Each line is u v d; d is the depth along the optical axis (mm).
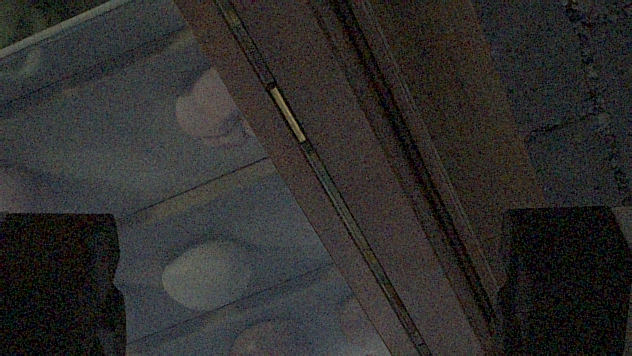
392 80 643
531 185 782
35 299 99
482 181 770
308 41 453
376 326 584
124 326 119
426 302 582
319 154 496
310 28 449
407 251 552
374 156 503
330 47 458
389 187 519
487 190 778
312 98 474
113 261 114
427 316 590
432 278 569
